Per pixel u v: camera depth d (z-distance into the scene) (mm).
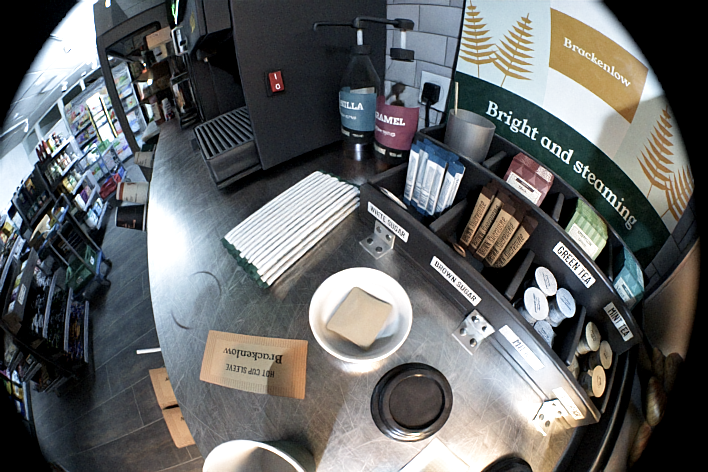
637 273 101
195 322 245
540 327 183
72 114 1573
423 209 318
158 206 404
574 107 154
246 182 420
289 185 403
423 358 217
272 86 299
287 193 336
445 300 257
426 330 236
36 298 462
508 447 135
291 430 175
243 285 279
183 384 195
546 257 200
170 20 665
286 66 295
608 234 154
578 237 174
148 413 791
